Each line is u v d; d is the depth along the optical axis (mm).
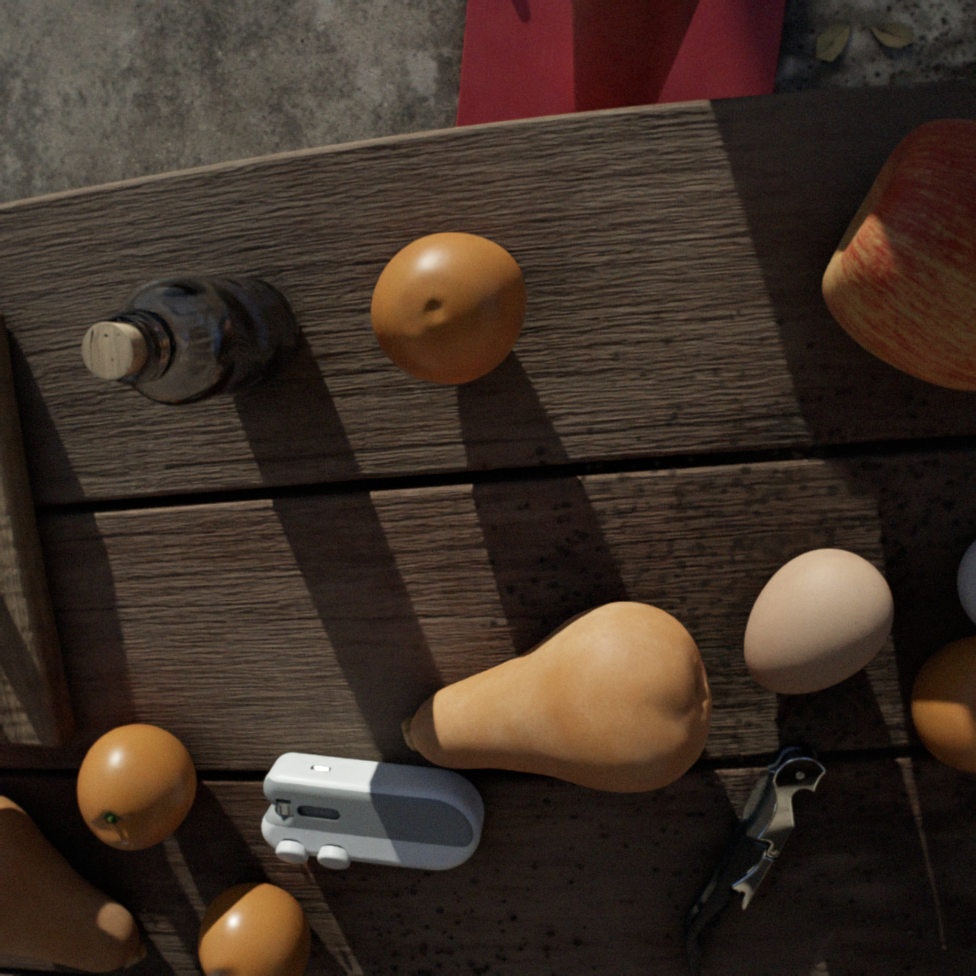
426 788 321
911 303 212
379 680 331
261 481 315
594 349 288
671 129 266
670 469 295
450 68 1051
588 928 354
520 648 321
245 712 343
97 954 354
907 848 327
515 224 280
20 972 408
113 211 294
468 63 1035
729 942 348
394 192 282
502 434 300
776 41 987
